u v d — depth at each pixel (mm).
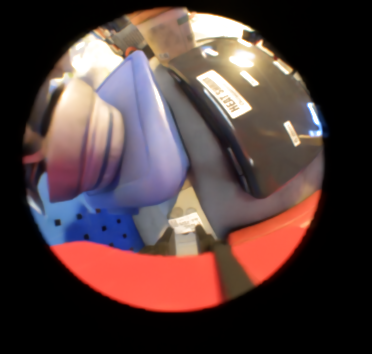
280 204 88
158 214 171
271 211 94
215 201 134
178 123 168
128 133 57
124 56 336
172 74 132
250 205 111
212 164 141
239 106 82
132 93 61
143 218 184
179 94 172
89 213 113
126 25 124
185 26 80
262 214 100
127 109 61
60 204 74
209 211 136
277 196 93
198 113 154
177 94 173
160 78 197
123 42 190
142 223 185
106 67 127
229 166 130
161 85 193
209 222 133
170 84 183
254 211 107
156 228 170
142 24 68
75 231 76
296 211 60
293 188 80
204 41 154
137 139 54
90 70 95
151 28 78
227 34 115
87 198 80
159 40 107
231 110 86
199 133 152
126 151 57
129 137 57
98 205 68
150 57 223
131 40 194
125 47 214
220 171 135
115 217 155
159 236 166
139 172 51
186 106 164
